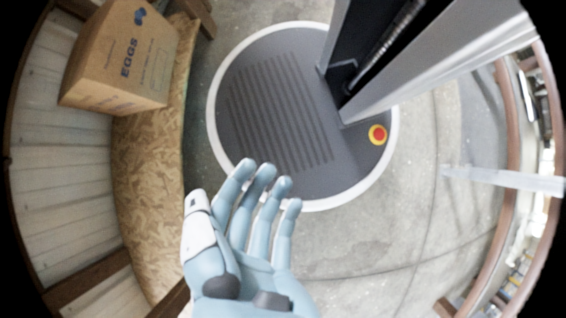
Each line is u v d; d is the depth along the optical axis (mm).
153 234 538
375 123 401
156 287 552
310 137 411
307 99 411
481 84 578
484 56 52
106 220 501
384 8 182
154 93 443
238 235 128
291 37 409
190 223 82
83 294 172
